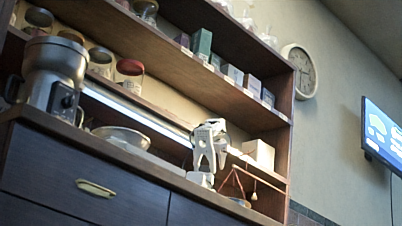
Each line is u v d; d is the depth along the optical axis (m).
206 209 1.734
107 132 1.642
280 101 2.798
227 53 2.703
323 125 3.393
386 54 4.055
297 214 3.075
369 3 3.552
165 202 1.609
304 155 3.197
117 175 1.488
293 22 3.286
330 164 3.398
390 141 3.764
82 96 1.982
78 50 1.542
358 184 3.629
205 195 1.704
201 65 2.291
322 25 3.542
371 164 3.800
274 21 3.136
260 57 2.720
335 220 3.363
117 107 1.970
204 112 2.609
